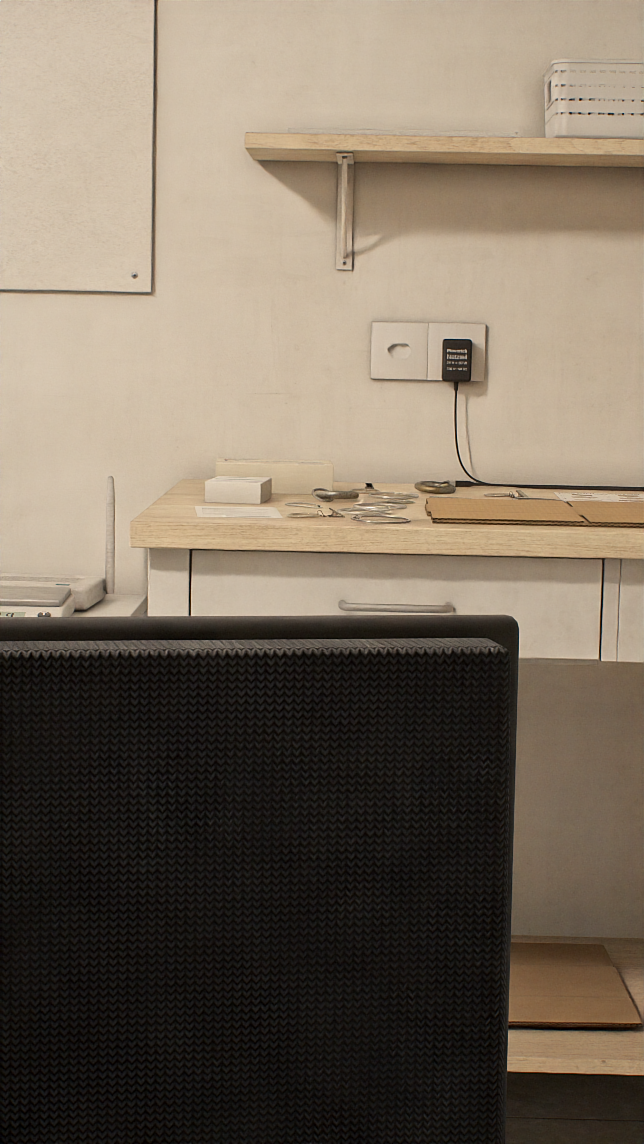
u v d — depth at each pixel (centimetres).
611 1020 281.0
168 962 98.8
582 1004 287.4
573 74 294.3
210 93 316.3
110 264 318.4
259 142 295.3
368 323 319.7
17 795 96.9
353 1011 100.9
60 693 96.6
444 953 101.4
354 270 318.8
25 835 97.1
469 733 100.4
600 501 285.3
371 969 100.9
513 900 329.6
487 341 319.6
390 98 315.7
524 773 327.2
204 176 317.7
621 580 254.6
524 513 264.4
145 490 323.5
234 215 318.3
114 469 323.2
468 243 318.0
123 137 316.2
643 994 297.1
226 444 322.4
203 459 322.7
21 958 97.5
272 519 257.4
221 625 101.3
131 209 317.4
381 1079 101.5
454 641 101.9
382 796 100.2
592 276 318.1
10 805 96.8
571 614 255.0
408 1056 101.6
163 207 318.4
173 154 317.5
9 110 316.1
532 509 270.5
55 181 317.2
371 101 315.8
